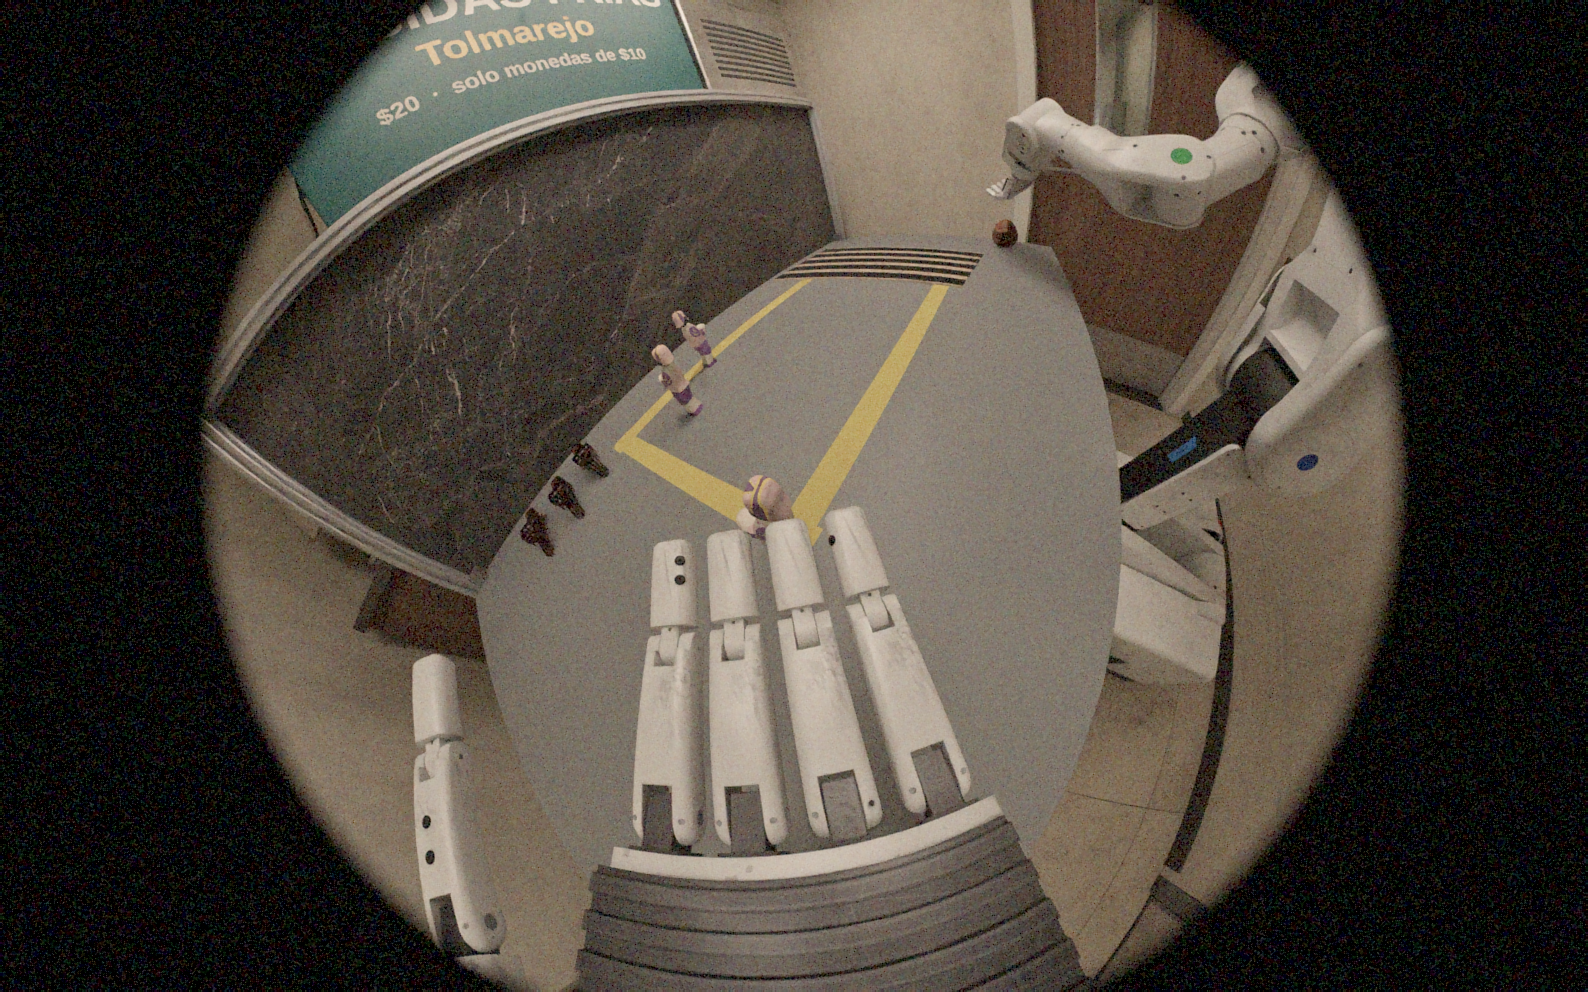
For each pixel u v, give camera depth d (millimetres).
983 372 326
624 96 222
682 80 299
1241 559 331
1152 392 901
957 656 169
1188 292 488
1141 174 114
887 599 73
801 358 440
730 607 72
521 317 323
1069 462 225
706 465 350
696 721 53
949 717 145
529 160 198
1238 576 326
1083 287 834
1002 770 110
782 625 71
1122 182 148
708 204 515
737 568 79
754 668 60
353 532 130
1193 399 683
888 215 1021
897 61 417
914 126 628
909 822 105
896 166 807
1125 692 419
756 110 446
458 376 265
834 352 428
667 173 400
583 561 310
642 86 256
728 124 423
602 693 203
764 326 556
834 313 516
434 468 260
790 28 374
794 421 355
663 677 58
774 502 153
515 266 277
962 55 315
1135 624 313
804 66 523
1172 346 685
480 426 319
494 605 304
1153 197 135
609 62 174
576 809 124
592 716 189
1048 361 310
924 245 720
